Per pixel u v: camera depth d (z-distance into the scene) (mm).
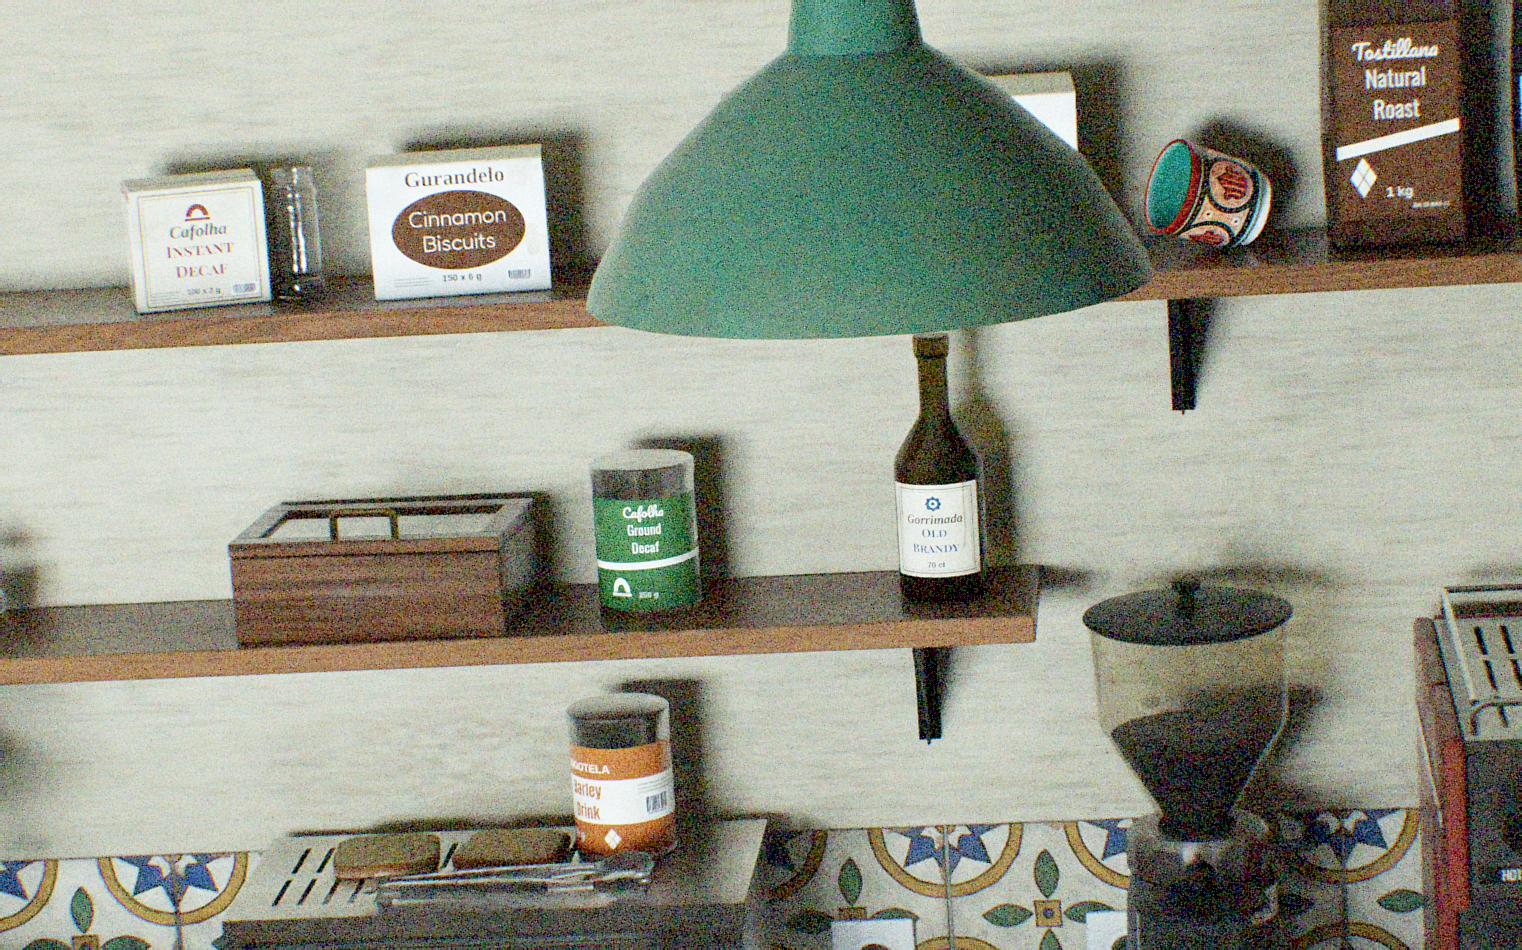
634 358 4521
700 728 4599
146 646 4430
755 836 4520
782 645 4350
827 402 4515
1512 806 4002
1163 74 4417
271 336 4325
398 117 4487
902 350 4497
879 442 4519
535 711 4609
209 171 4515
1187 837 4354
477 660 4378
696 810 4618
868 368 4504
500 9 4456
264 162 4508
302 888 4445
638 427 4536
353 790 4643
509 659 4375
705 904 4312
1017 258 2264
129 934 4697
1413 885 4574
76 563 4614
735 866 4425
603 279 2348
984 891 4612
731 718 4594
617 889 4338
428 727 4622
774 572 4557
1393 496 4489
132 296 4439
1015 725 4571
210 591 4609
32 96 4513
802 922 4635
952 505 4372
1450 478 4481
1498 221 4399
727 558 4558
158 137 4511
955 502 4372
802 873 4624
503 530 4383
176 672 4406
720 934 4322
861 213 2254
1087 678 4555
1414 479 4484
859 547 4544
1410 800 4555
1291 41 4400
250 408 4564
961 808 4595
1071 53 4420
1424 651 4319
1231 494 4502
